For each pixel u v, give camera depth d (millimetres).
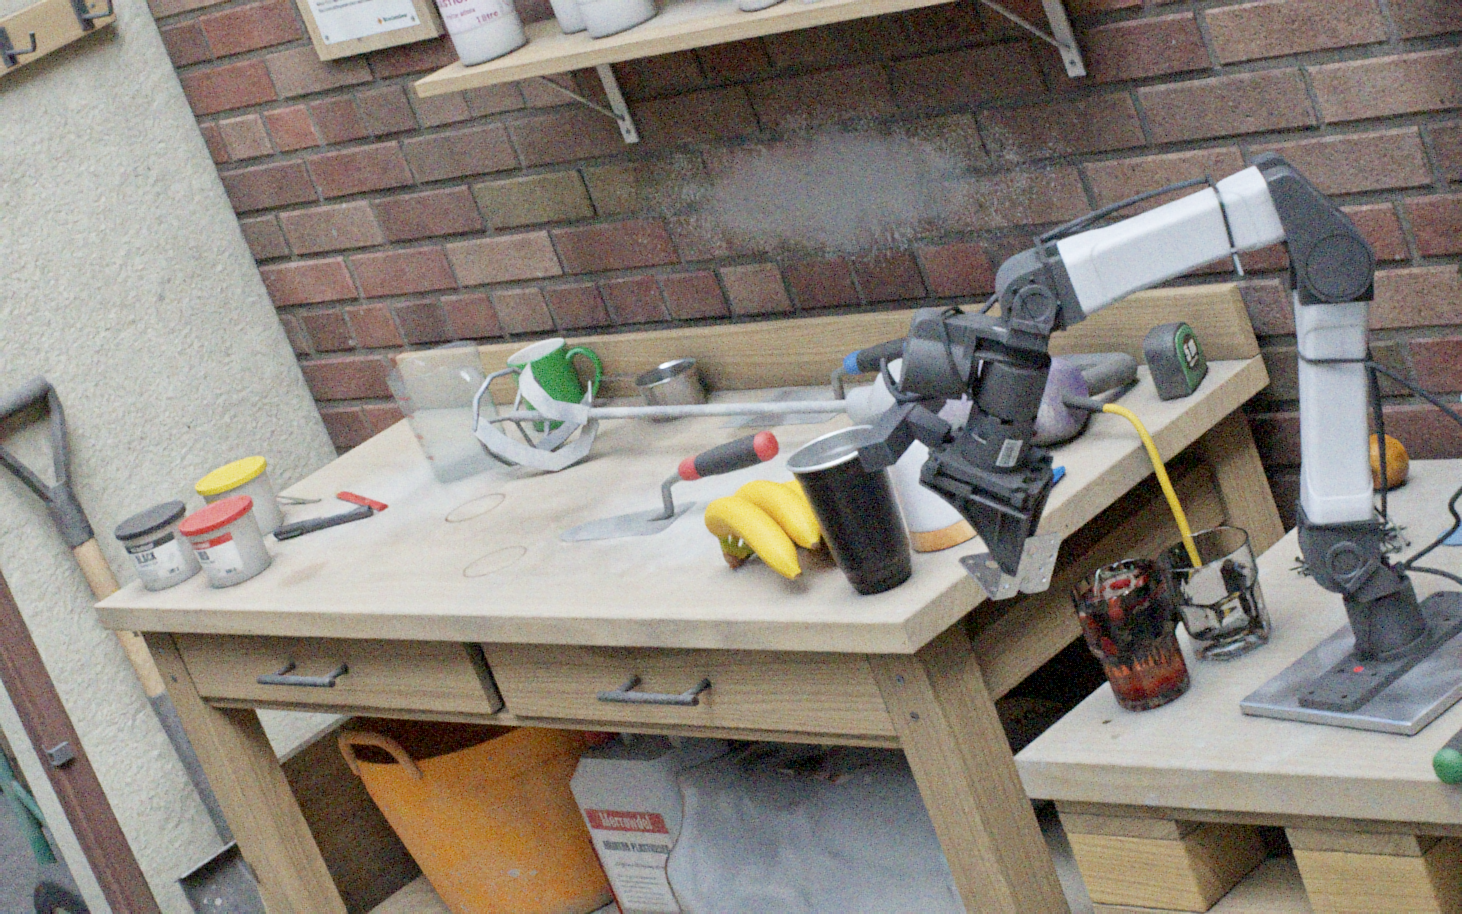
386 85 4220
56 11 4398
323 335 4585
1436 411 3254
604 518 3640
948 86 3519
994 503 2768
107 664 4451
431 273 4337
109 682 4453
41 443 4394
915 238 3667
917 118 3581
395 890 4420
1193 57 3261
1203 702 2907
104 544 4456
